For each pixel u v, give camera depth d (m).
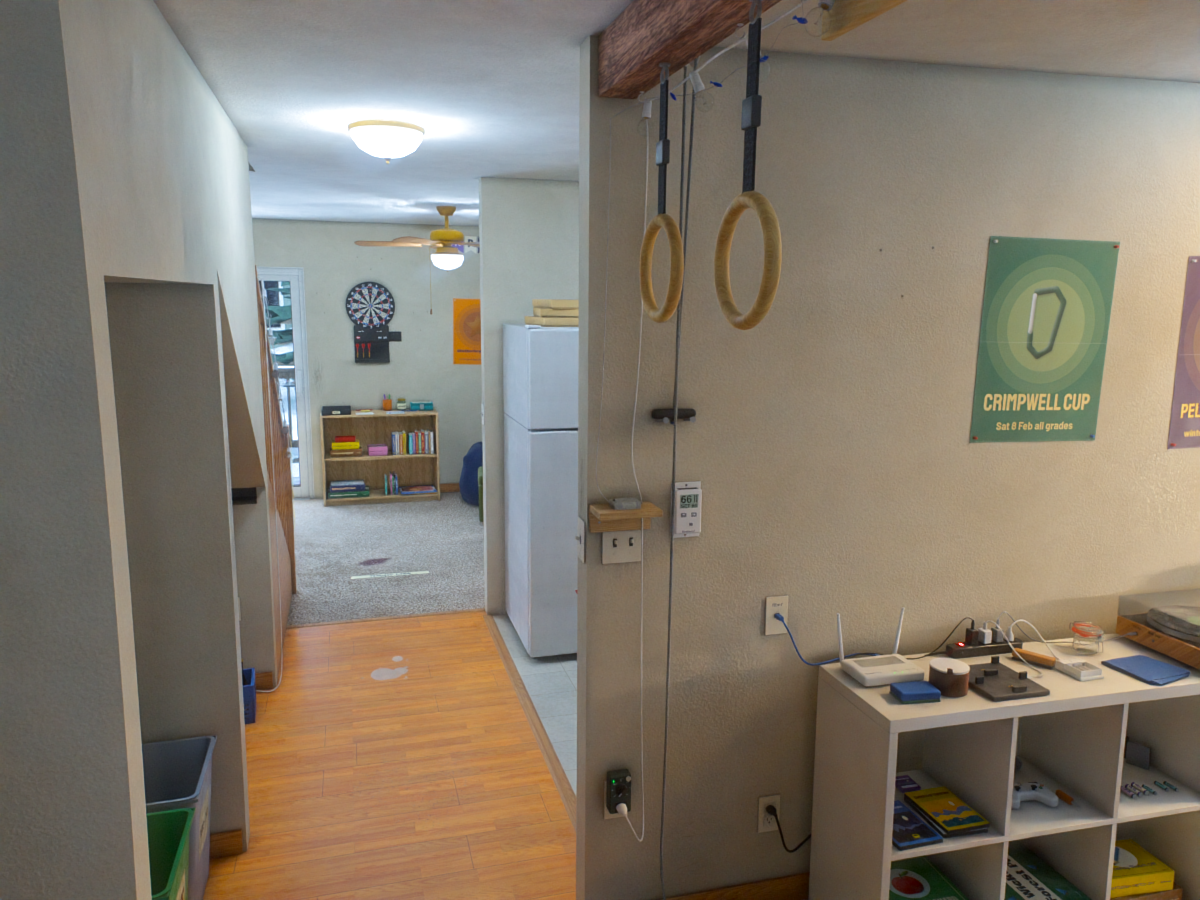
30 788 1.468
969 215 2.561
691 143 2.097
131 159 1.702
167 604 2.809
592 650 2.464
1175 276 2.790
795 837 2.750
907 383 2.597
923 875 2.656
